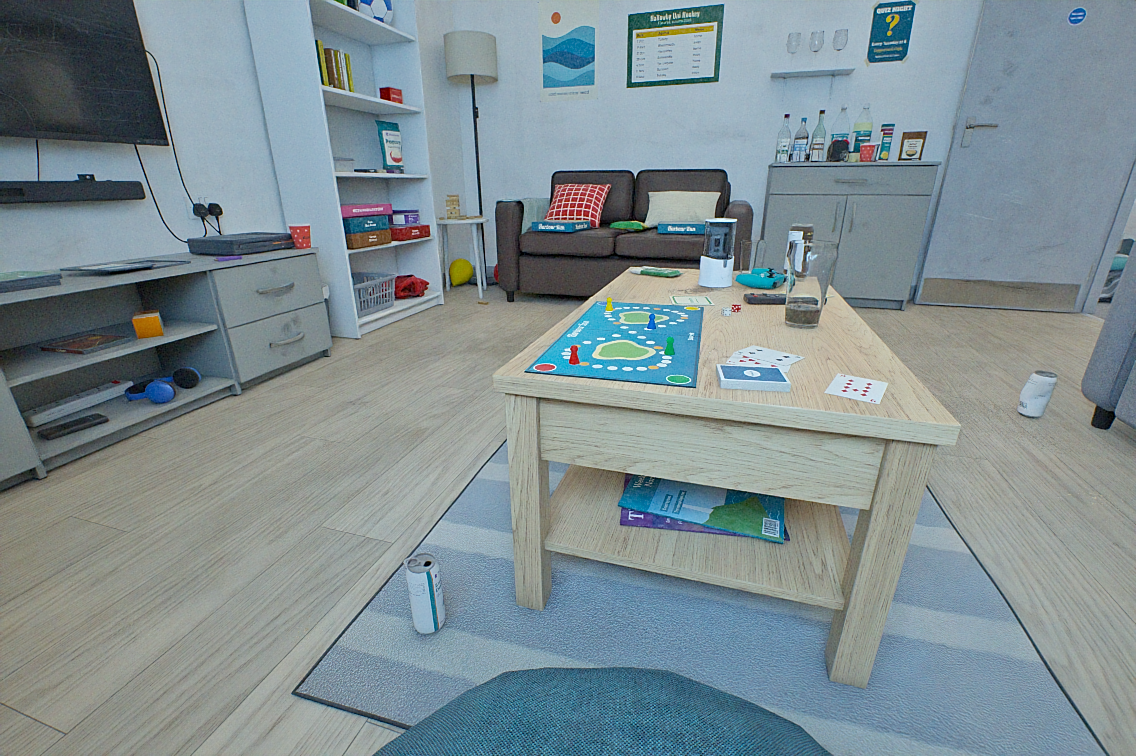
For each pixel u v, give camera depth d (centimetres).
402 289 291.2
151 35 174.1
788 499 94.4
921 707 70.5
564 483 99.9
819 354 79.8
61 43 143.2
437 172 351.9
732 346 83.9
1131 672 75.6
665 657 78.6
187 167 190.8
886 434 58.7
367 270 288.5
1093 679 74.7
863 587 67.6
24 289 121.6
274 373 196.2
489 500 118.3
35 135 140.1
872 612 68.5
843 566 77.7
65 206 156.5
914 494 61.3
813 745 52.6
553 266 301.4
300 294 198.6
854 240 289.1
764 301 112.6
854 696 72.2
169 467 133.4
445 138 357.0
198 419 161.1
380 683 74.6
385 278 260.3
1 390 116.9
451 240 378.9
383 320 265.5
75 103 147.9
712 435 67.8
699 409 64.5
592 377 69.9
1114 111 254.5
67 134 146.9
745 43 305.4
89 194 156.1
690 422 68.1
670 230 275.7
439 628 82.6
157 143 170.5
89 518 112.7
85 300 161.3
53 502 118.4
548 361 76.2
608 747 49.1
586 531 86.0
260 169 220.5
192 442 146.5
